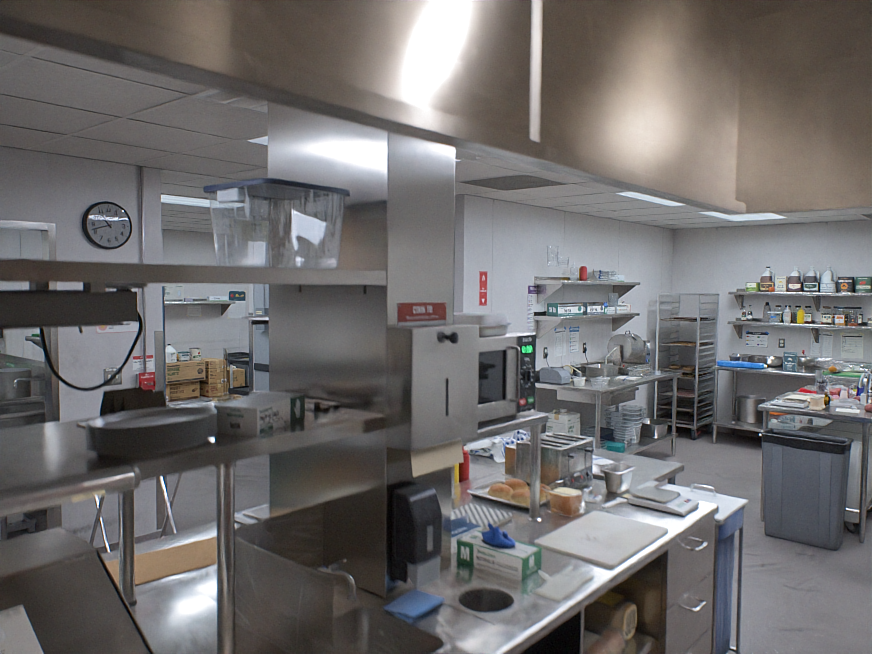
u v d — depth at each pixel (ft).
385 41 2.985
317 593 5.352
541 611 6.347
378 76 2.963
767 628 12.234
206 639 5.806
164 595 6.616
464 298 19.037
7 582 4.812
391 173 6.382
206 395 32.389
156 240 15.204
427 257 6.810
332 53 2.767
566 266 23.113
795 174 6.160
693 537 8.941
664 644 8.394
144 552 8.089
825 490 15.890
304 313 7.203
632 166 4.842
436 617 6.213
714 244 28.675
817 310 26.249
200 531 8.780
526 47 3.794
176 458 4.887
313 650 5.409
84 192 14.026
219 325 34.549
